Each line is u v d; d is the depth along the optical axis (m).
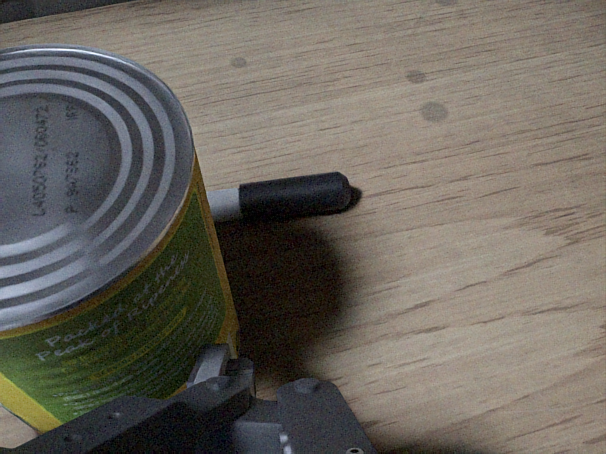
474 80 0.288
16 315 0.113
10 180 0.129
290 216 0.247
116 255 0.119
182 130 0.137
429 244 0.239
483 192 0.252
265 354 0.215
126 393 0.153
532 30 0.306
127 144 0.135
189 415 0.109
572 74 0.289
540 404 0.205
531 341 0.217
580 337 0.218
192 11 0.316
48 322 0.114
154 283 0.128
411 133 0.270
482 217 0.246
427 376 0.210
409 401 0.206
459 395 0.207
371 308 0.224
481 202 0.250
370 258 0.236
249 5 0.318
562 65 0.292
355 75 0.290
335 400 0.116
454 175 0.257
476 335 0.218
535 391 0.207
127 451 0.095
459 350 0.215
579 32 0.305
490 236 0.241
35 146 0.134
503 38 0.303
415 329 0.220
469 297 0.227
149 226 0.123
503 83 0.286
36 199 0.126
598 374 0.211
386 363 0.213
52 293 0.115
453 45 0.301
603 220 0.245
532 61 0.294
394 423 0.202
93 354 0.131
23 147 0.134
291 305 0.225
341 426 0.103
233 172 0.259
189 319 0.152
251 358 0.214
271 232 0.243
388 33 0.306
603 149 0.264
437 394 0.207
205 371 0.143
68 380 0.136
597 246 0.238
